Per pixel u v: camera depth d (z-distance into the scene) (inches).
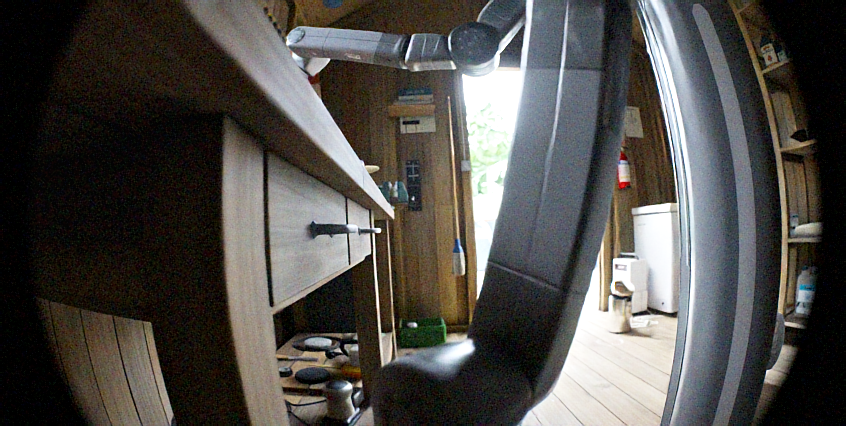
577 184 7.82
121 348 23.81
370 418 36.44
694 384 10.27
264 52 6.52
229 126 7.76
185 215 7.32
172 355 7.08
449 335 100.33
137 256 9.82
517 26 27.49
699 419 9.55
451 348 8.40
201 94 6.22
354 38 29.34
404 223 105.90
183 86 5.64
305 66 33.03
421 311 105.05
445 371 7.22
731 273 9.63
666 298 85.63
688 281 12.91
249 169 9.07
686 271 13.75
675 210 84.81
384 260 76.51
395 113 101.84
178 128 7.42
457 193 106.94
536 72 8.54
